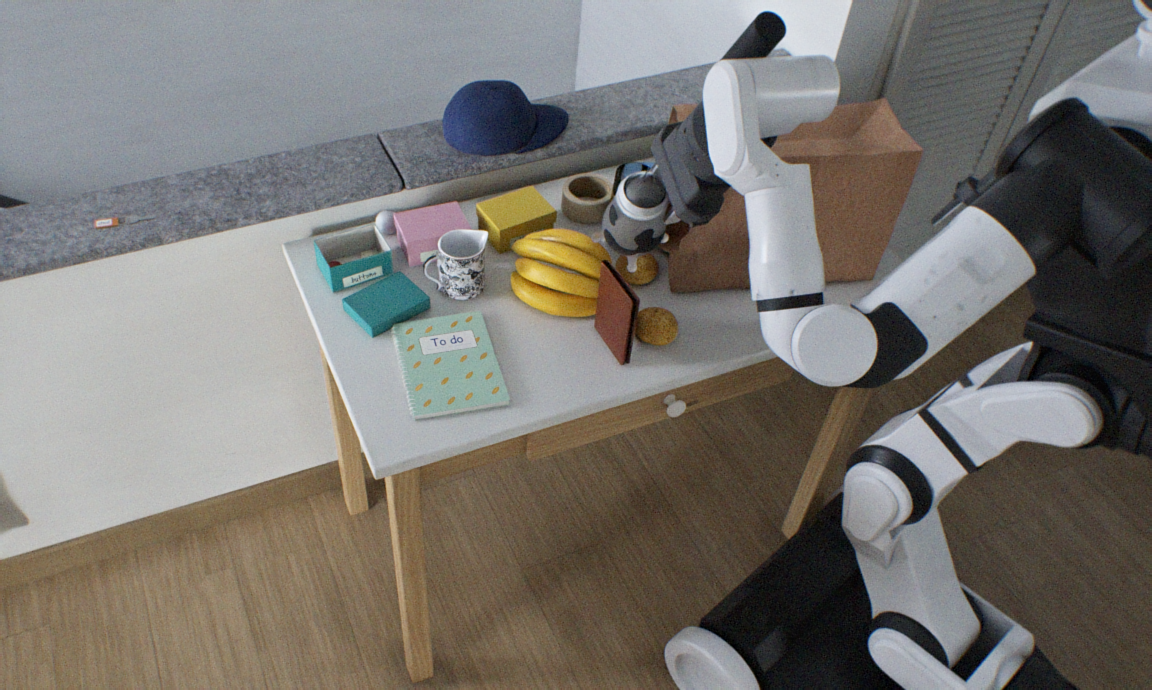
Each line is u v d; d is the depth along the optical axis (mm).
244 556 2127
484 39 2856
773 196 946
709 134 975
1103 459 2351
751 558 2144
